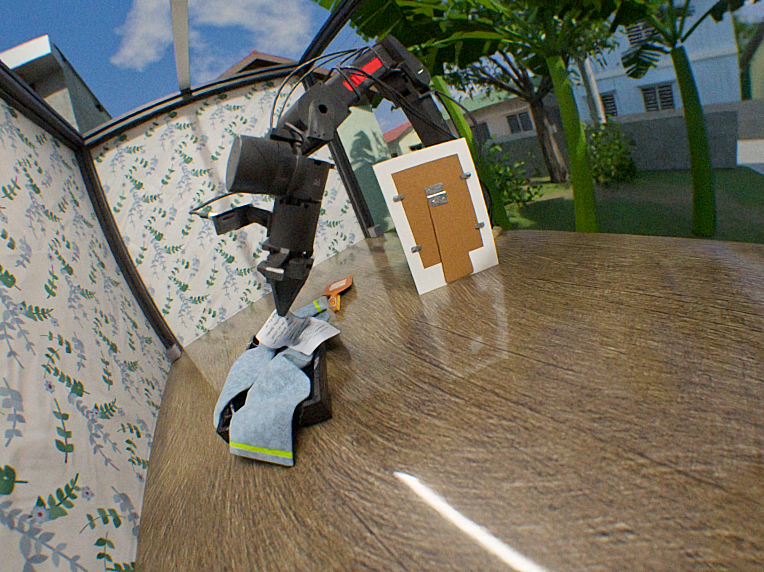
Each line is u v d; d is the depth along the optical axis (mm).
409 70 349
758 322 92
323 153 879
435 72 1547
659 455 91
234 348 537
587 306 257
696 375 112
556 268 356
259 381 300
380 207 5104
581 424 150
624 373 161
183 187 633
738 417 66
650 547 54
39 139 226
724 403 80
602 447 124
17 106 152
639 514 72
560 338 240
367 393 289
